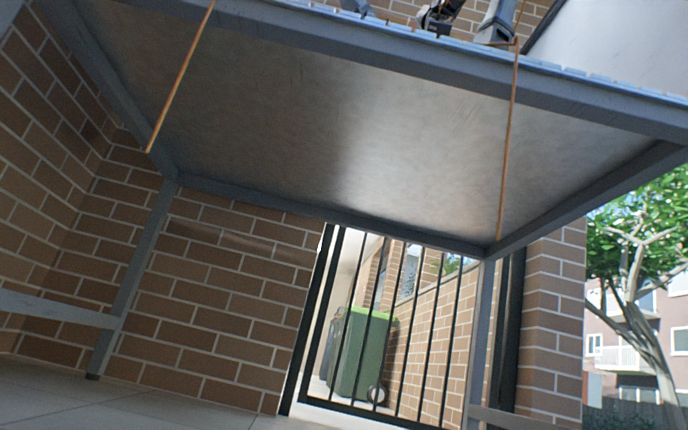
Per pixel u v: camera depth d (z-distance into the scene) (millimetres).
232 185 1719
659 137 819
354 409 1783
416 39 788
